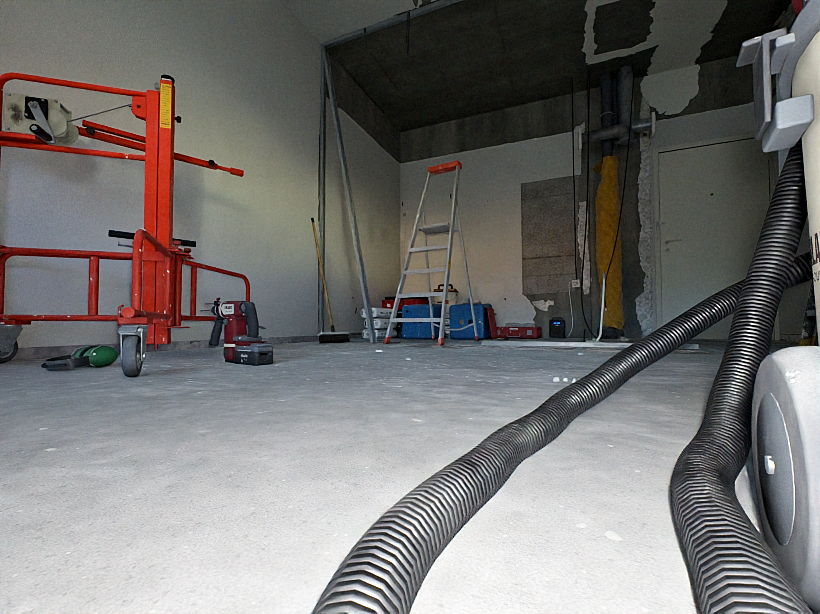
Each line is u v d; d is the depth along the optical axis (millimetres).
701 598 176
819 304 300
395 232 5195
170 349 2281
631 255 4193
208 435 517
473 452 329
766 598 152
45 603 205
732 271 3830
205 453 444
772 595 155
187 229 2393
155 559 243
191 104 2430
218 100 2616
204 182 2508
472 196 4939
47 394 828
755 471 261
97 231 1940
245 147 2827
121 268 2041
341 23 3444
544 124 4603
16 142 1571
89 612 198
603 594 211
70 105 1843
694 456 313
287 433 526
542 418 438
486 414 636
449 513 243
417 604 204
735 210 3834
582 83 4309
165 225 1707
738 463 325
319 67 3674
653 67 4041
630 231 4203
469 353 2012
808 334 2289
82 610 200
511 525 284
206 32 2537
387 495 334
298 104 3383
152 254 1681
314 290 3556
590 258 4358
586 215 4004
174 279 1771
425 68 4053
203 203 2499
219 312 1565
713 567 181
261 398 779
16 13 1667
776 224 491
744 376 418
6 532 275
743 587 160
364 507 312
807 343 2289
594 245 4345
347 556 191
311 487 351
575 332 4399
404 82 4286
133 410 671
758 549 188
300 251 3381
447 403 727
